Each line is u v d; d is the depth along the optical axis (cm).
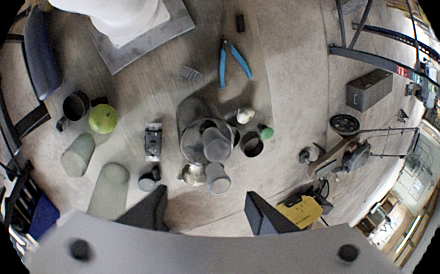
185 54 36.4
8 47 38.2
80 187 125.5
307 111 158.9
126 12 17.9
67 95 31.2
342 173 241.8
